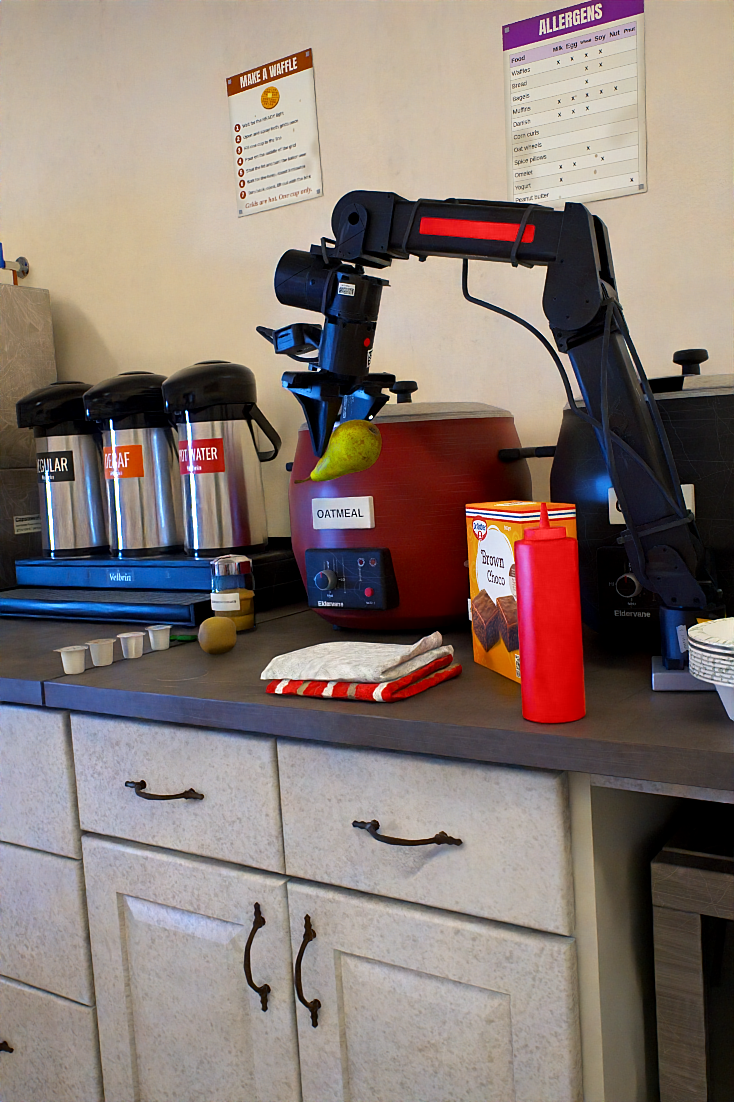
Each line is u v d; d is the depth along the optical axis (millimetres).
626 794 969
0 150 2184
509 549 1034
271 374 1848
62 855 1272
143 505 1748
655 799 1041
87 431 1851
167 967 1184
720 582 1076
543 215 987
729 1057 944
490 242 1013
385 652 1080
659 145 1430
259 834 1082
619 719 883
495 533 1067
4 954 1356
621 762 819
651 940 1028
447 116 1603
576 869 907
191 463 1656
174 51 1892
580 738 836
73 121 2055
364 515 1284
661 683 966
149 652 1358
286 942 1080
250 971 1072
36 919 1310
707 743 798
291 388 1117
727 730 830
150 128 1945
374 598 1285
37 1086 1347
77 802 1256
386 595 1280
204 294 1915
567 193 1507
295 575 1718
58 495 1847
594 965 907
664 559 956
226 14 1818
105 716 1204
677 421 1078
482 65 1562
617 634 1172
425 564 1290
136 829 1187
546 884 901
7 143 2170
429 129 1623
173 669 1228
